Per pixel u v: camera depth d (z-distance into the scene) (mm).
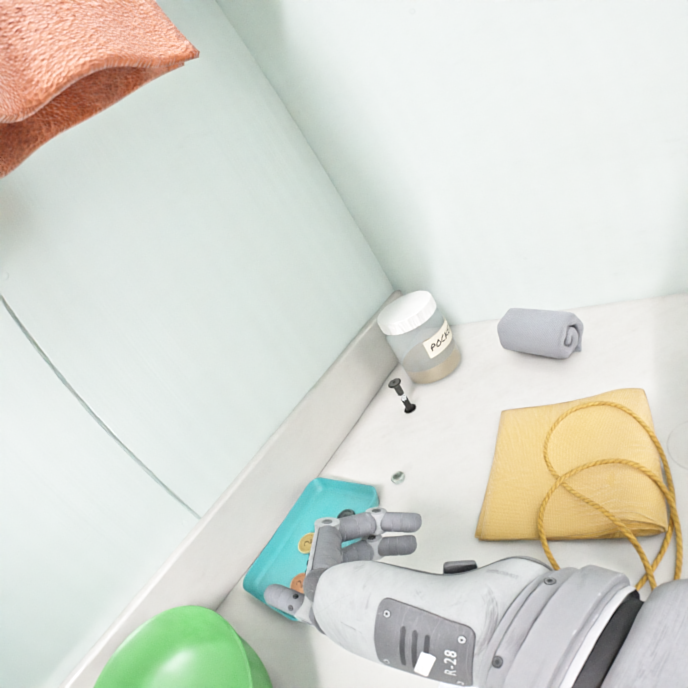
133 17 128
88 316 291
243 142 420
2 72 93
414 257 532
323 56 391
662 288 348
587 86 271
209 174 386
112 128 306
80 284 286
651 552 176
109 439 294
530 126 331
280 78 441
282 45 403
